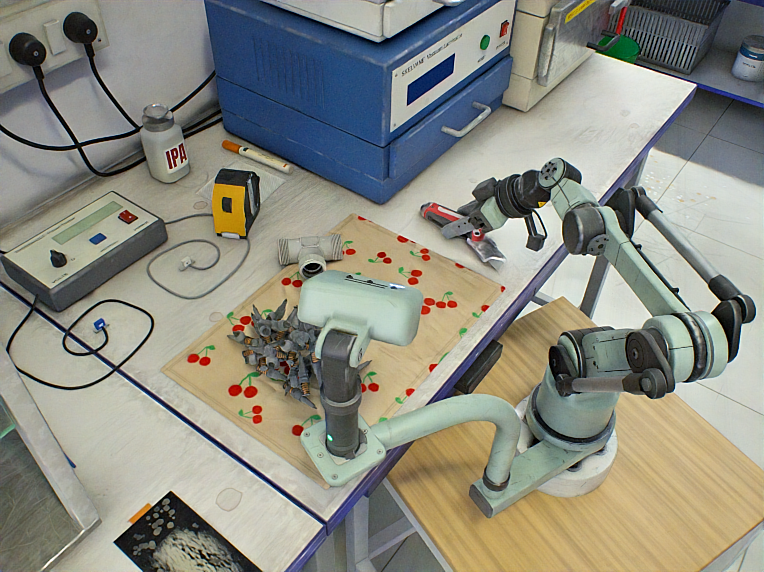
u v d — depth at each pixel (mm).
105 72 1016
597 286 1683
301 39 937
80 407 777
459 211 1006
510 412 698
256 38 990
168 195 1050
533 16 1113
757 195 2404
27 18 854
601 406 830
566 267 2128
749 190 2424
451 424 655
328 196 1056
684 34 2593
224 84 1095
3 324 861
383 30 890
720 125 2720
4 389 510
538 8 1100
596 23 1255
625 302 2027
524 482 838
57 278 860
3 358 498
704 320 615
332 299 544
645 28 2664
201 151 1133
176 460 732
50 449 577
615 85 1313
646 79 1331
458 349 847
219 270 937
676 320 616
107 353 832
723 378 1836
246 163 1112
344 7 900
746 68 2615
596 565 858
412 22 918
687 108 2806
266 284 917
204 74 1173
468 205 990
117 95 1050
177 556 657
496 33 1090
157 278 924
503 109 1244
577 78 1329
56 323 865
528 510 908
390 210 1035
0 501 683
